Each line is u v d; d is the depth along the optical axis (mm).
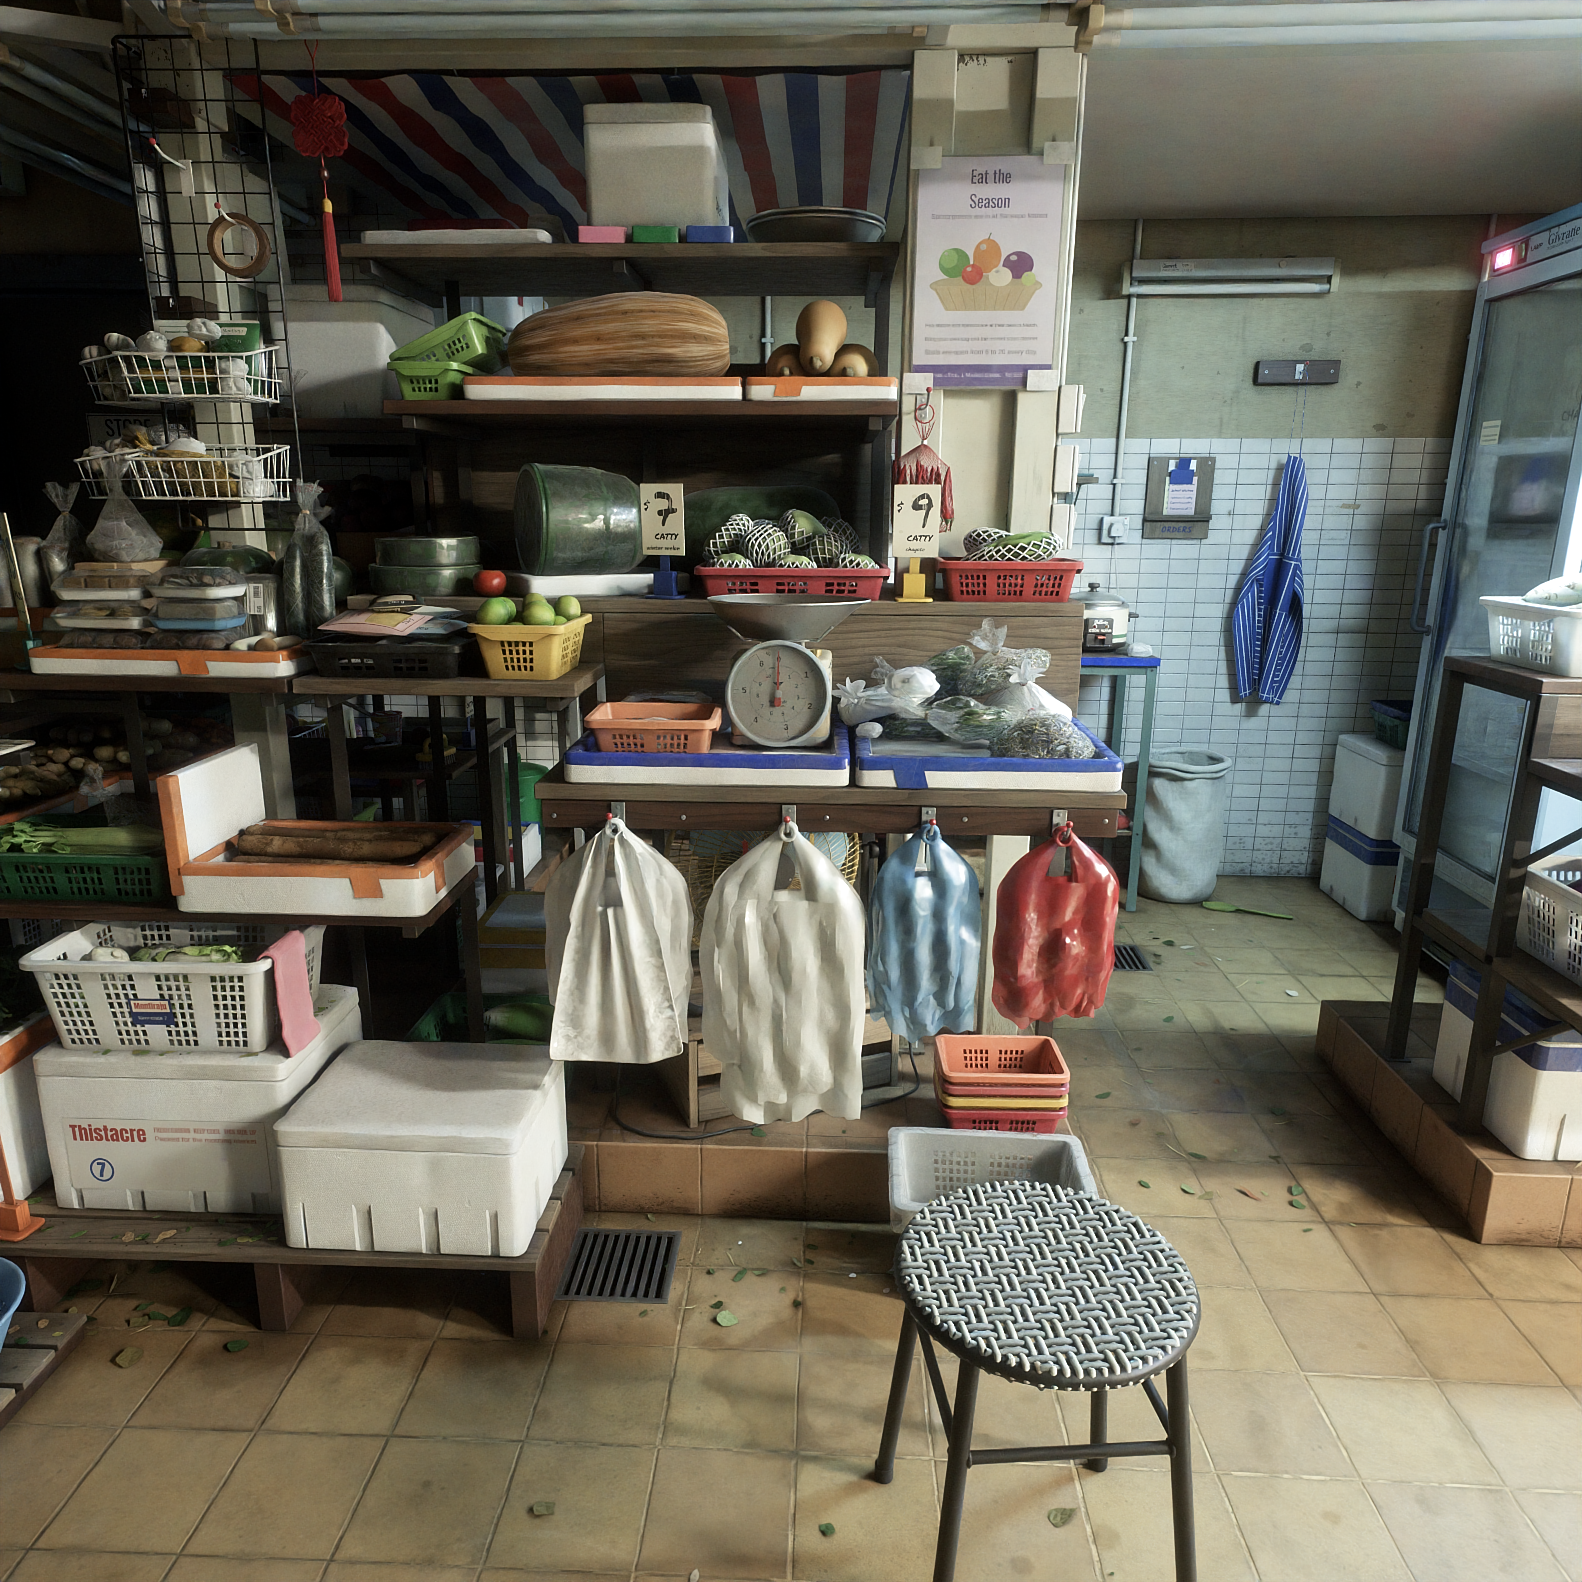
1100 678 4049
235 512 2299
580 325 2131
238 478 2130
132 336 4013
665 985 1806
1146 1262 1369
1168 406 3808
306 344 2459
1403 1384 1790
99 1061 1885
